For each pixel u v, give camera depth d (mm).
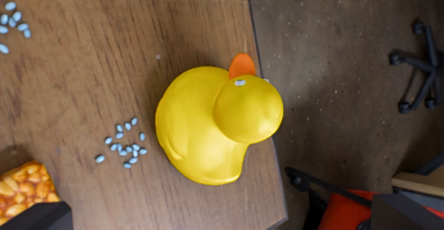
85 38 222
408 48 1833
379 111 1717
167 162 257
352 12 1571
